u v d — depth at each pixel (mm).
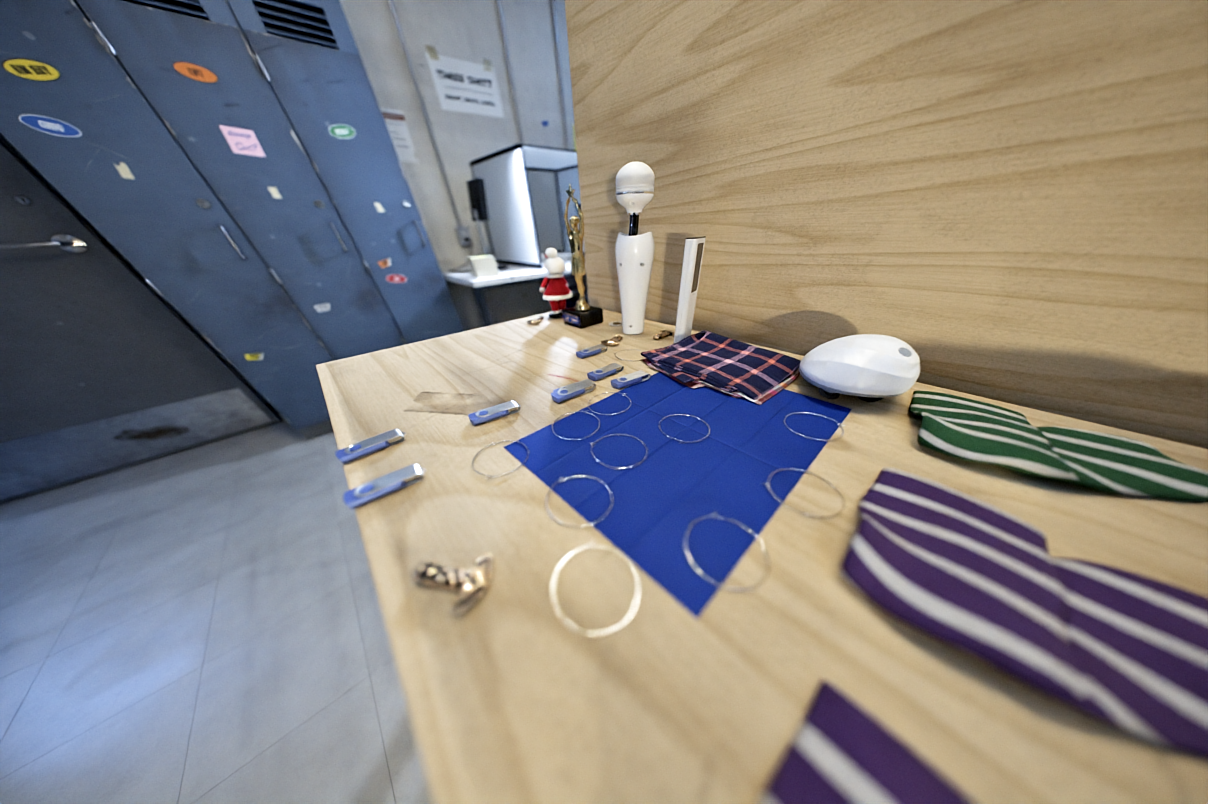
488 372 430
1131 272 248
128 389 1275
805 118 341
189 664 734
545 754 118
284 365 1311
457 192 1794
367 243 1301
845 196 348
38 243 987
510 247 1832
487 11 1527
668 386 374
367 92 1109
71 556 998
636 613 159
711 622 155
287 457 1403
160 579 920
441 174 1707
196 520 1108
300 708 659
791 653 143
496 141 1801
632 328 539
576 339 539
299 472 1312
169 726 642
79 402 1212
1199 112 205
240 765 591
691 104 413
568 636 152
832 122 328
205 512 1139
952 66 262
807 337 446
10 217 968
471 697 133
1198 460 239
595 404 343
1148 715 115
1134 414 279
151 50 831
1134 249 243
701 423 304
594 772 114
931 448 250
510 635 153
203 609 842
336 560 954
